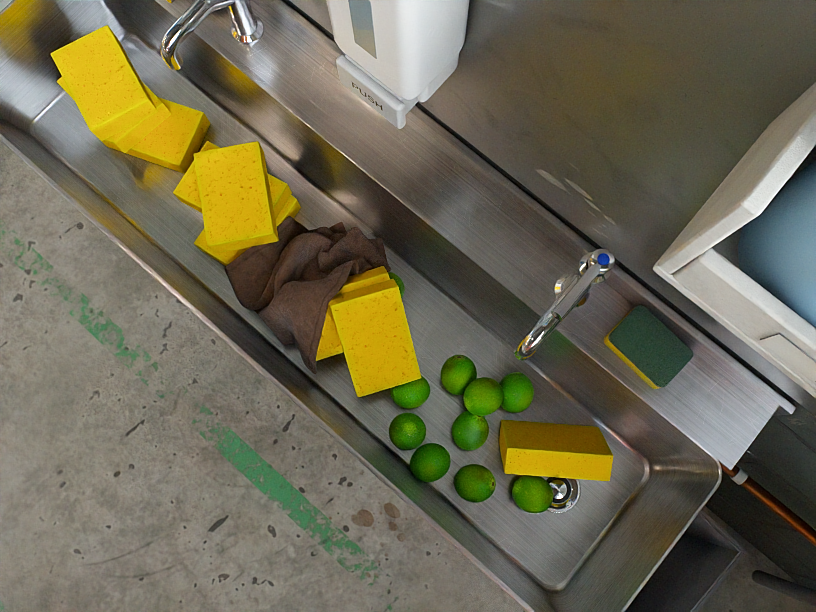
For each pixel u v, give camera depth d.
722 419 0.913
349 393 1.108
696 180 0.632
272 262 1.121
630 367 0.921
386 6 0.565
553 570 1.053
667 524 0.927
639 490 1.072
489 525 1.067
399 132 0.995
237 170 1.056
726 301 0.448
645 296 0.894
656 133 0.618
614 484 1.077
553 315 0.775
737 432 0.909
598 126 0.675
